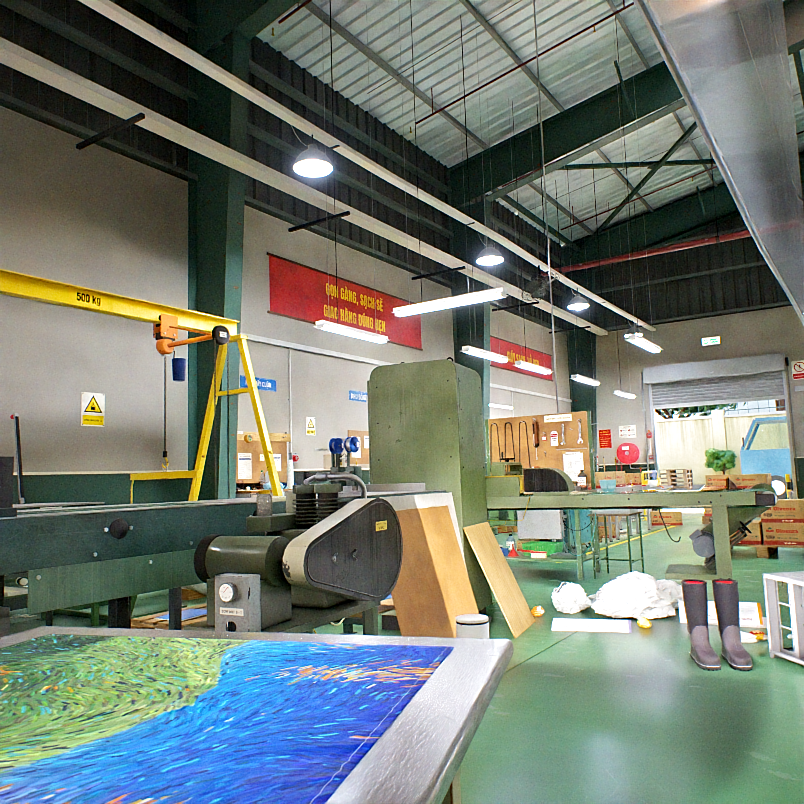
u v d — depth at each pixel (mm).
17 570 2207
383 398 4864
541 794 2235
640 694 3195
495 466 5114
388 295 11180
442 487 4635
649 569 7168
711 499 4523
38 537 2272
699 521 13320
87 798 473
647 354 16895
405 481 4744
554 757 2521
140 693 709
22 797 478
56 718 641
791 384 15167
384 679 730
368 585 2702
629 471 16927
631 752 2543
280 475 8746
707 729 2741
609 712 2971
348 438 4343
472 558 4688
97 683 751
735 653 3567
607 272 17687
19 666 834
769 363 15108
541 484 4997
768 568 6961
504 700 3175
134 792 480
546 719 2912
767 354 15142
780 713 2891
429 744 551
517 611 4619
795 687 3221
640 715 2922
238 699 679
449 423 4655
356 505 2736
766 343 15493
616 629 4464
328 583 2466
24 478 6173
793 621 3638
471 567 4655
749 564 7288
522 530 5536
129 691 717
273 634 967
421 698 666
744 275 15932
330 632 4710
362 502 2764
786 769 2358
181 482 7561
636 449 16650
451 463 4625
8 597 4665
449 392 4674
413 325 11739
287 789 477
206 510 2847
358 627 4839
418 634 3651
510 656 859
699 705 3021
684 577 4580
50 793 483
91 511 2650
